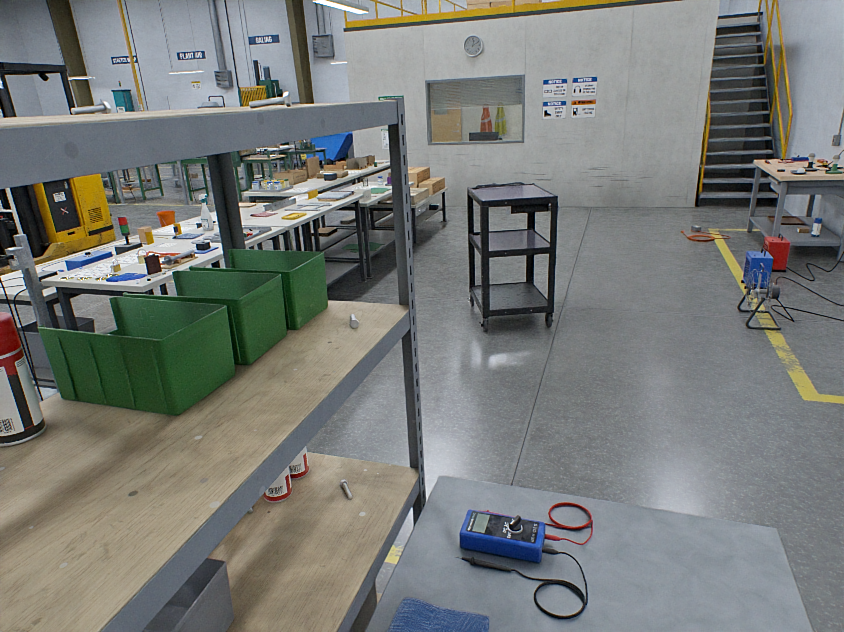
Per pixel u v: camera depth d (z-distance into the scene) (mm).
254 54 19057
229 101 19890
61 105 22017
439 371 4102
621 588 1140
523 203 4350
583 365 4085
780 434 3199
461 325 4893
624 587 1142
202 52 19581
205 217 4517
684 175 8861
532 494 1411
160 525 658
